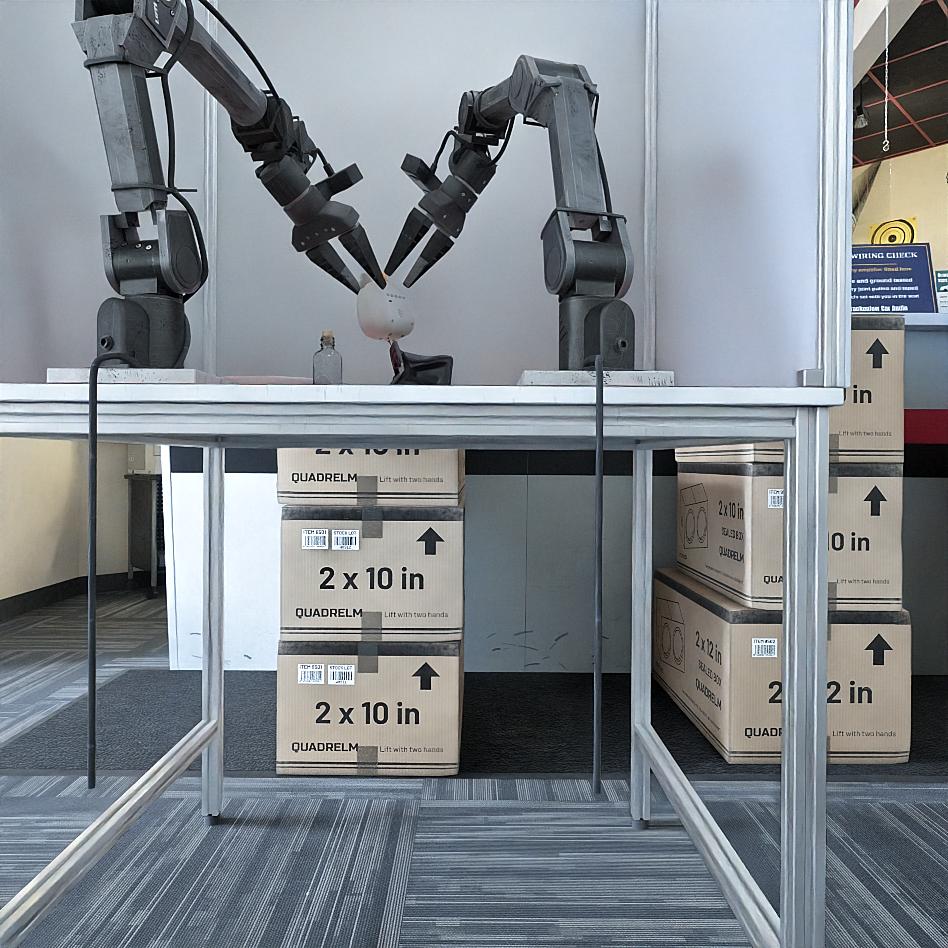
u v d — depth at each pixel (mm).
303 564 1710
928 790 1669
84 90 1048
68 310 1010
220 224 1526
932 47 5220
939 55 5326
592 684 2435
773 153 906
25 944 1121
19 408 744
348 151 1523
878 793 1652
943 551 2522
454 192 1185
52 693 2323
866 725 1799
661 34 1465
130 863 1347
